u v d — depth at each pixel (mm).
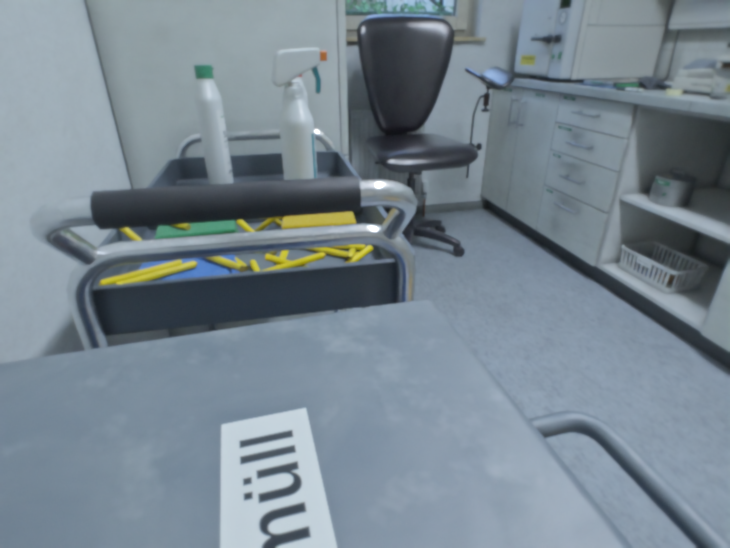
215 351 296
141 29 919
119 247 429
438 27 2323
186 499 199
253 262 611
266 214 353
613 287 2186
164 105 990
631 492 1213
